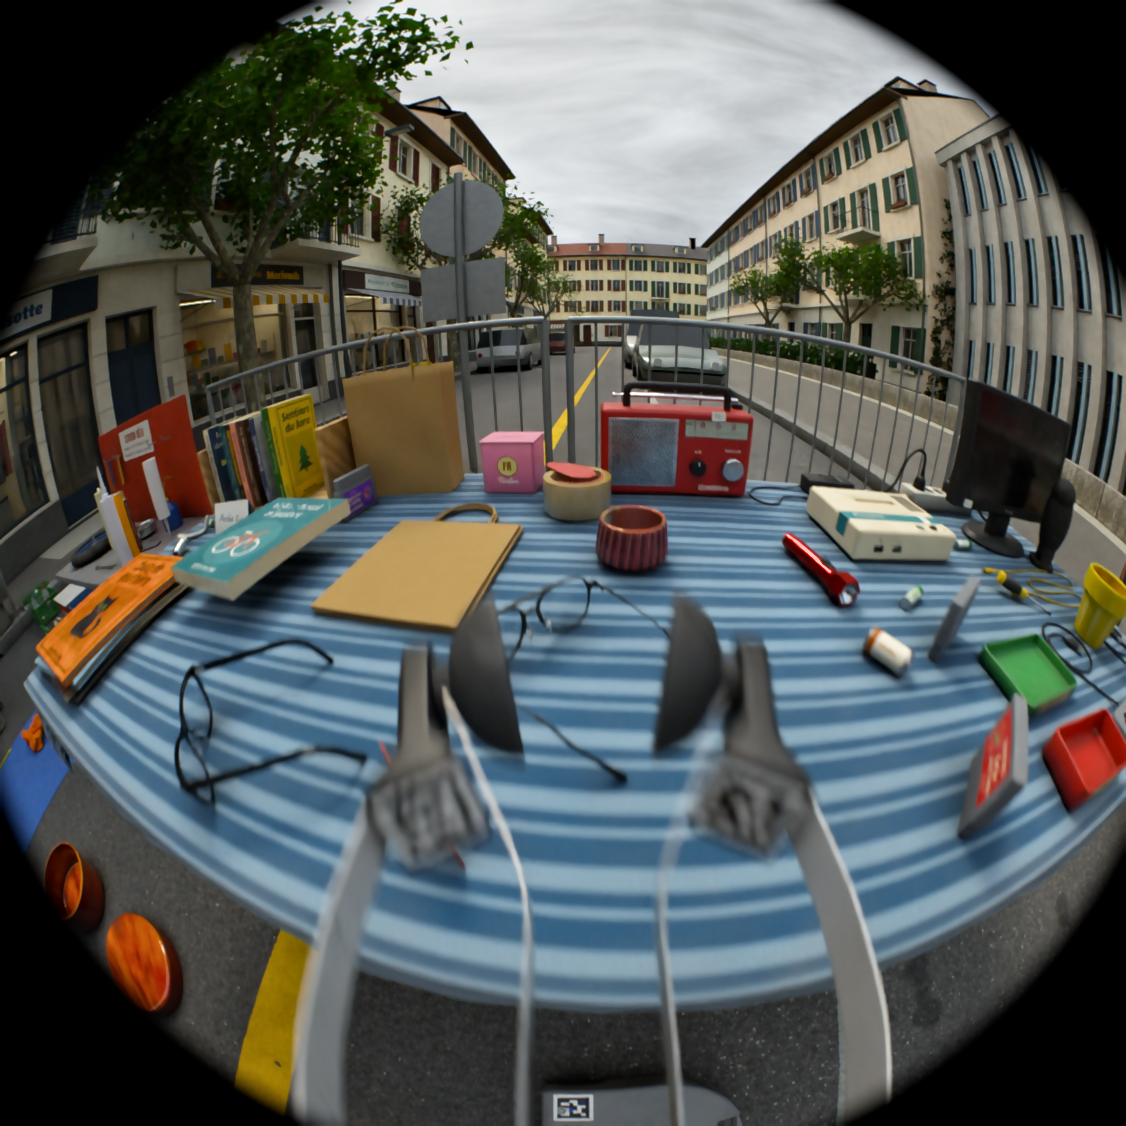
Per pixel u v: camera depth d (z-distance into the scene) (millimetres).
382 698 314
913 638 348
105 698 253
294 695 308
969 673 291
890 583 438
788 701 300
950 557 492
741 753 65
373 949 145
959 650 321
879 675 311
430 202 2075
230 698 294
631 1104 245
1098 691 201
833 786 228
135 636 348
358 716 295
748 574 466
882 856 174
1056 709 214
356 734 280
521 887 190
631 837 217
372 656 357
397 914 167
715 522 590
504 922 170
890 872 162
